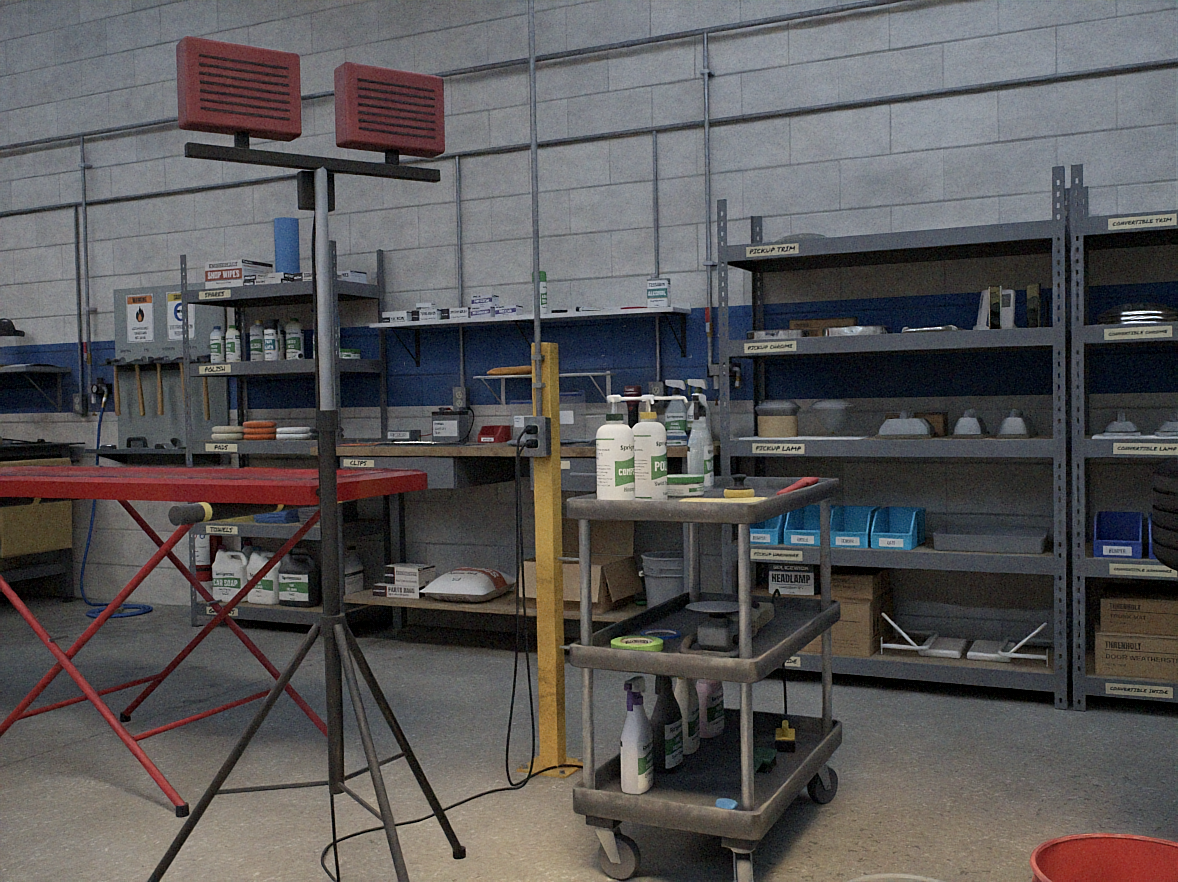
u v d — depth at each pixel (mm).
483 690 4295
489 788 3200
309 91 5747
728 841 2424
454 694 4244
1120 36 4158
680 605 3148
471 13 5326
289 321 5858
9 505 3610
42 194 6601
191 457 5624
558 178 5164
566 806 3046
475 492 5417
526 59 5145
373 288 5500
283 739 3710
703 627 2559
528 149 5224
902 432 4145
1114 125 4178
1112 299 4203
